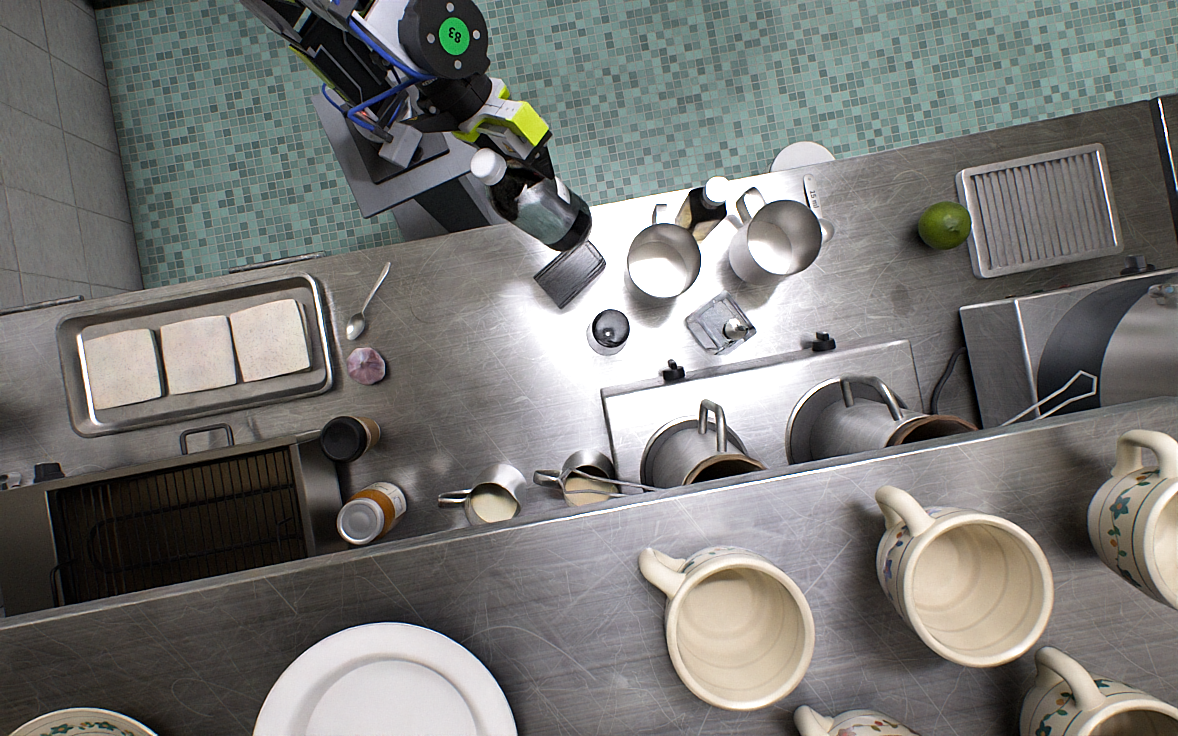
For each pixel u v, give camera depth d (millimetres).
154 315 998
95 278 1676
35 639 424
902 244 1002
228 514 872
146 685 423
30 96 1580
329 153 1863
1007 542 378
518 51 1870
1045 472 426
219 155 1863
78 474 994
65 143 1665
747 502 425
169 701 423
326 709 414
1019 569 377
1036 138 1005
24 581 861
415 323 999
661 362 997
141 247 1857
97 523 872
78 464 994
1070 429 426
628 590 424
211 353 982
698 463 709
